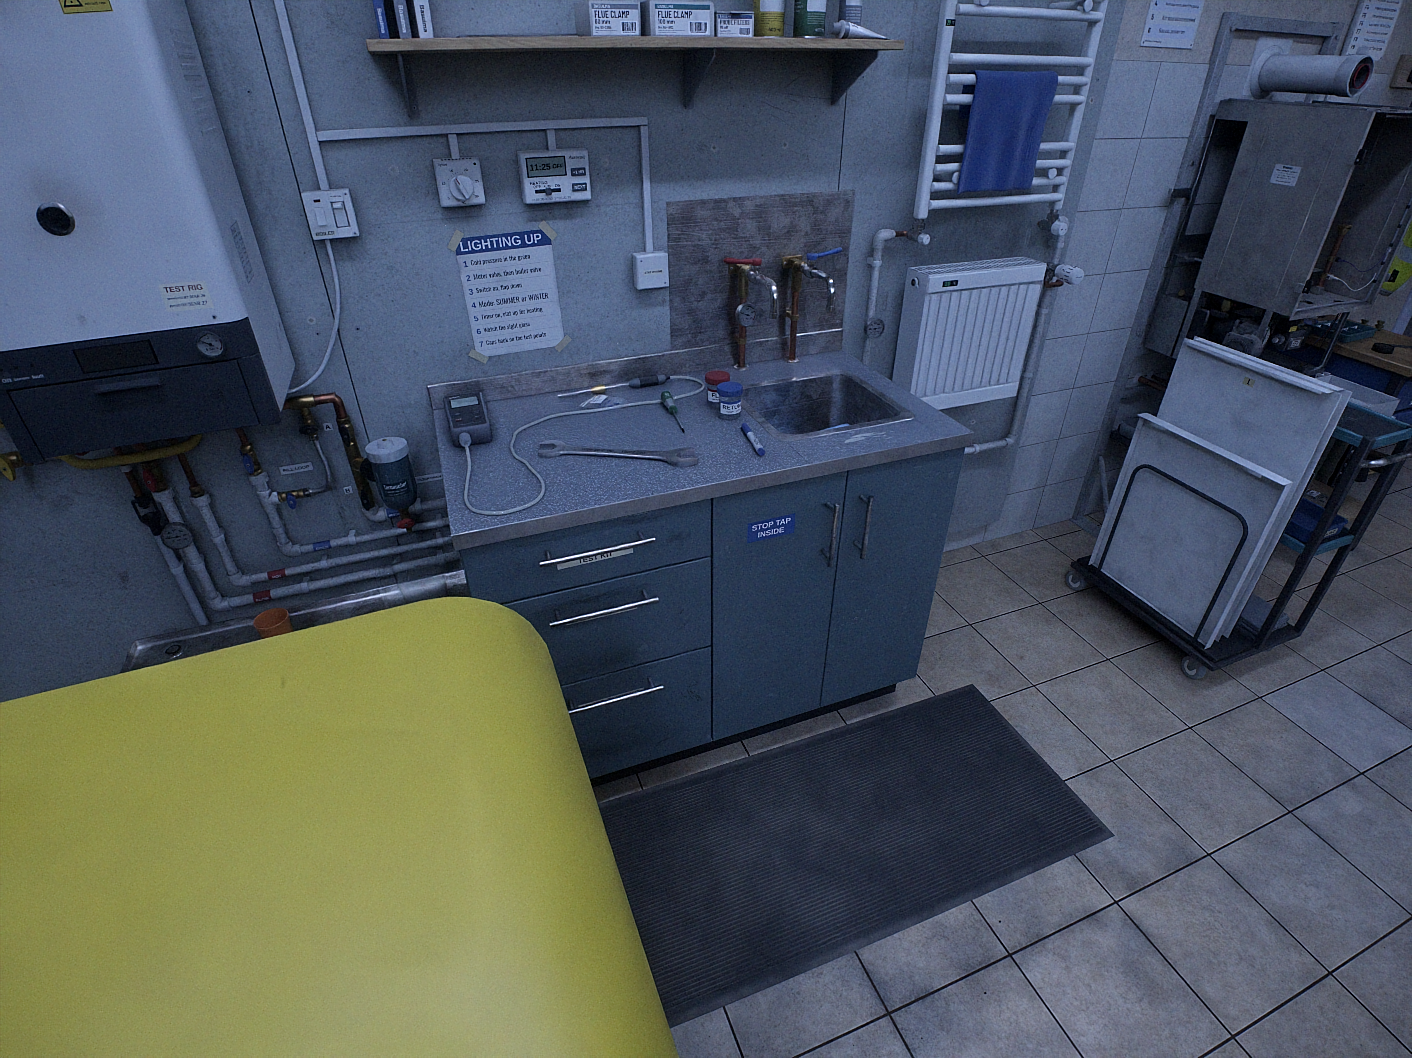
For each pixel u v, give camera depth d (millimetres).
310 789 300
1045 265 1968
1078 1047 1316
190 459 1550
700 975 1438
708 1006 1389
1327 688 2081
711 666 1665
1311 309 2074
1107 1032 1336
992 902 1561
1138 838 1684
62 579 1575
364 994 232
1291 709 2015
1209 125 2124
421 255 1514
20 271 1040
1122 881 1594
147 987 233
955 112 1781
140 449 1457
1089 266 2239
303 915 255
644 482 1383
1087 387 2520
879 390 1763
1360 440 1705
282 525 1664
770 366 1905
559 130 1487
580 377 1774
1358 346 2299
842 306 1952
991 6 1565
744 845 1683
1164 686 2102
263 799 296
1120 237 2223
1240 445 1891
